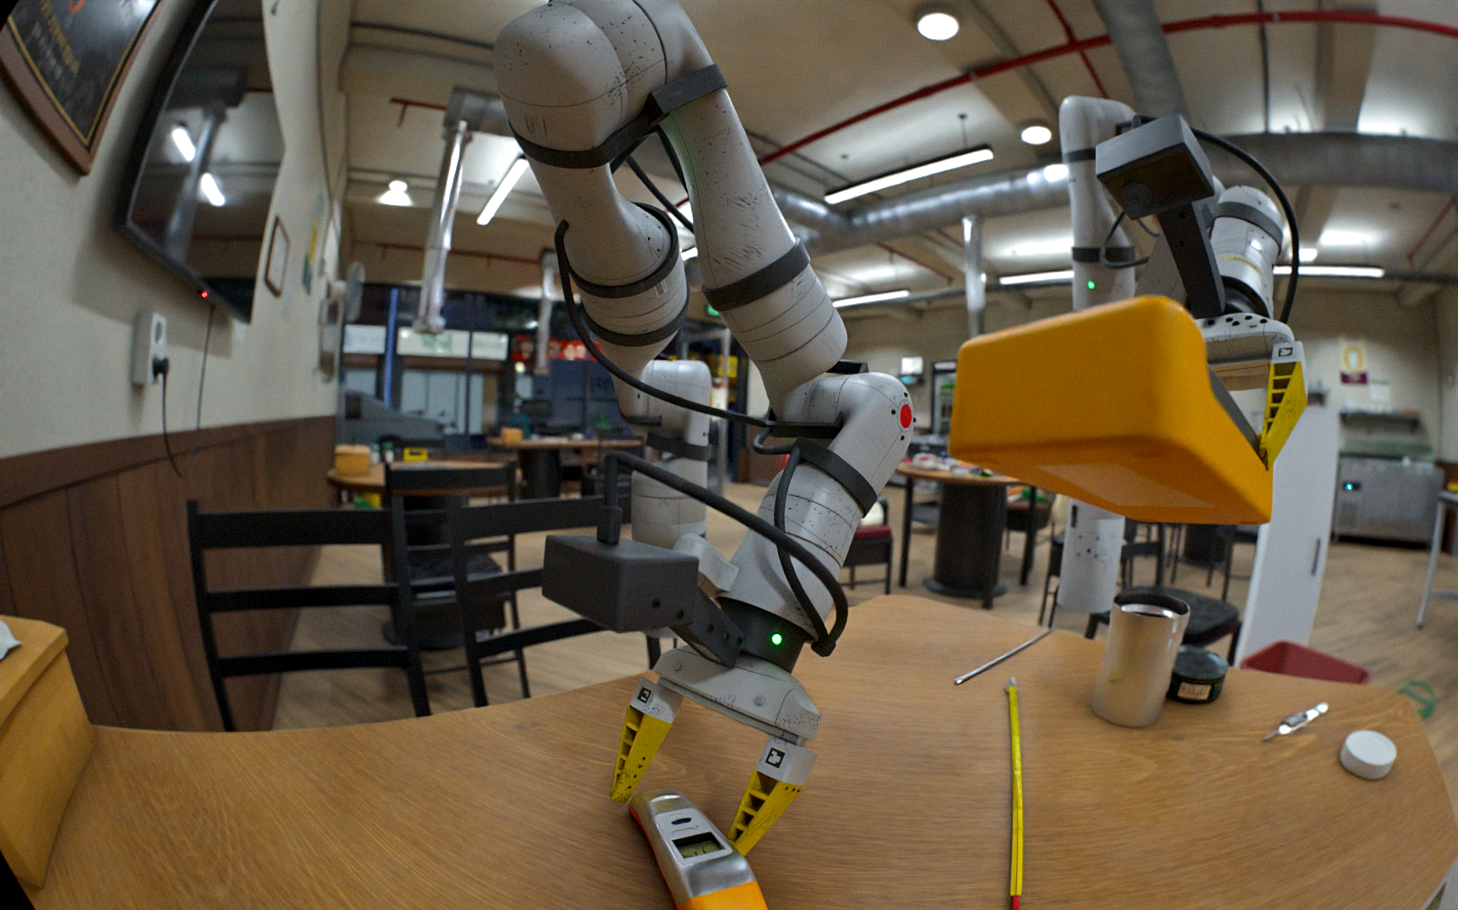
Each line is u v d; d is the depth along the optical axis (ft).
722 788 1.066
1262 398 13.375
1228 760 0.836
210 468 2.786
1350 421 10.289
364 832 0.670
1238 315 0.754
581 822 0.892
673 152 1.080
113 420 1.210
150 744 0.518
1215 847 0.572
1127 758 1.001
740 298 1.025
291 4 2.149
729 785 1.079
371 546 10.168
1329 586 6.674
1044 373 0.491
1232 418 0.490
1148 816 0.759
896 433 1.215
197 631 2.097
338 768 0.832
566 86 0.685
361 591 2.260
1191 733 1.018
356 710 4.101
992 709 1.386
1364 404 9.743
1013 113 7.046
